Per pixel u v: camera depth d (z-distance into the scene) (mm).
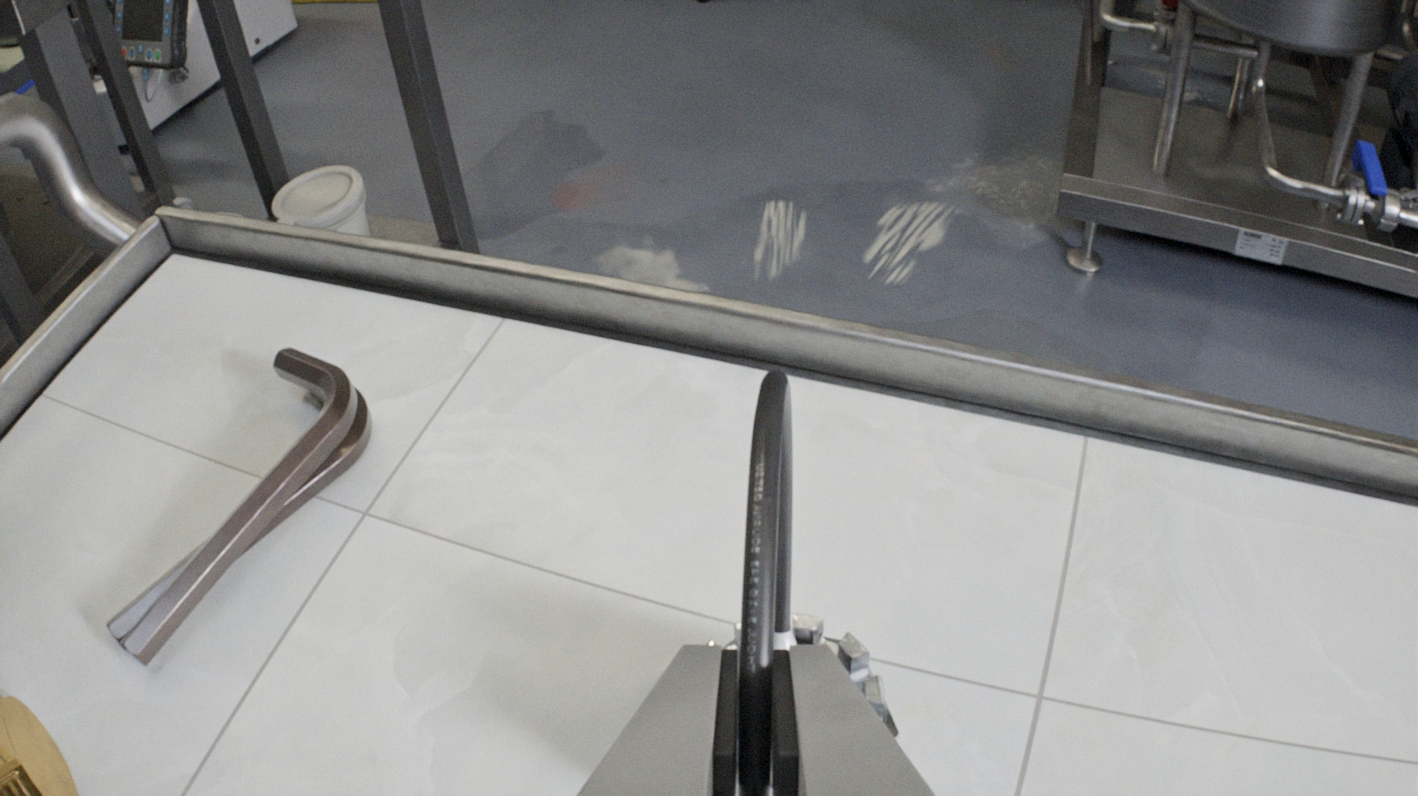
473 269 366
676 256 1712
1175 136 1503
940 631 265
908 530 290
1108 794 226
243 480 320
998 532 287
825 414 324
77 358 375
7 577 293
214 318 384
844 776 85
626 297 348
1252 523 279
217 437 335
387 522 304
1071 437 310
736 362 348
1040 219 1728
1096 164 1580
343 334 370
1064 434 311
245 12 2395
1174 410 296
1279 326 1498
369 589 286
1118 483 295
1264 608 258
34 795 207
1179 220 1481
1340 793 214
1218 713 237
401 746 249
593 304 356
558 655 268
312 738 251
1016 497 295
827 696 107
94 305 387
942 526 290
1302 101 2024
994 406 324
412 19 1208
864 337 324
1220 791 221
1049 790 229
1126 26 1487
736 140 1965
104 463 330
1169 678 247
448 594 284
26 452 337
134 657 270
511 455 321
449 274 372
